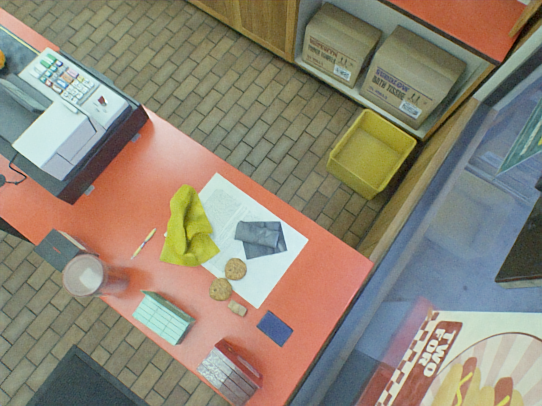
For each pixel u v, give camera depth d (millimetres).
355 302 1420
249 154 2299
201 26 2558
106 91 1199
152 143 1317
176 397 1931
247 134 2336
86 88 1192
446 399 533
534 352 434
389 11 1932
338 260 1204
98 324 2030
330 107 2386
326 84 2406
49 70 1221
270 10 2053
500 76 1528
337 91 2396
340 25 2052
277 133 2337
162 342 1137
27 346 1999
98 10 2597
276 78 2445
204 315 1158
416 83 1888
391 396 698
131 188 1271
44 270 2110
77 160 1150
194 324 1151
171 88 2427
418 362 686
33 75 1206
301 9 1964
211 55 2494
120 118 1209
